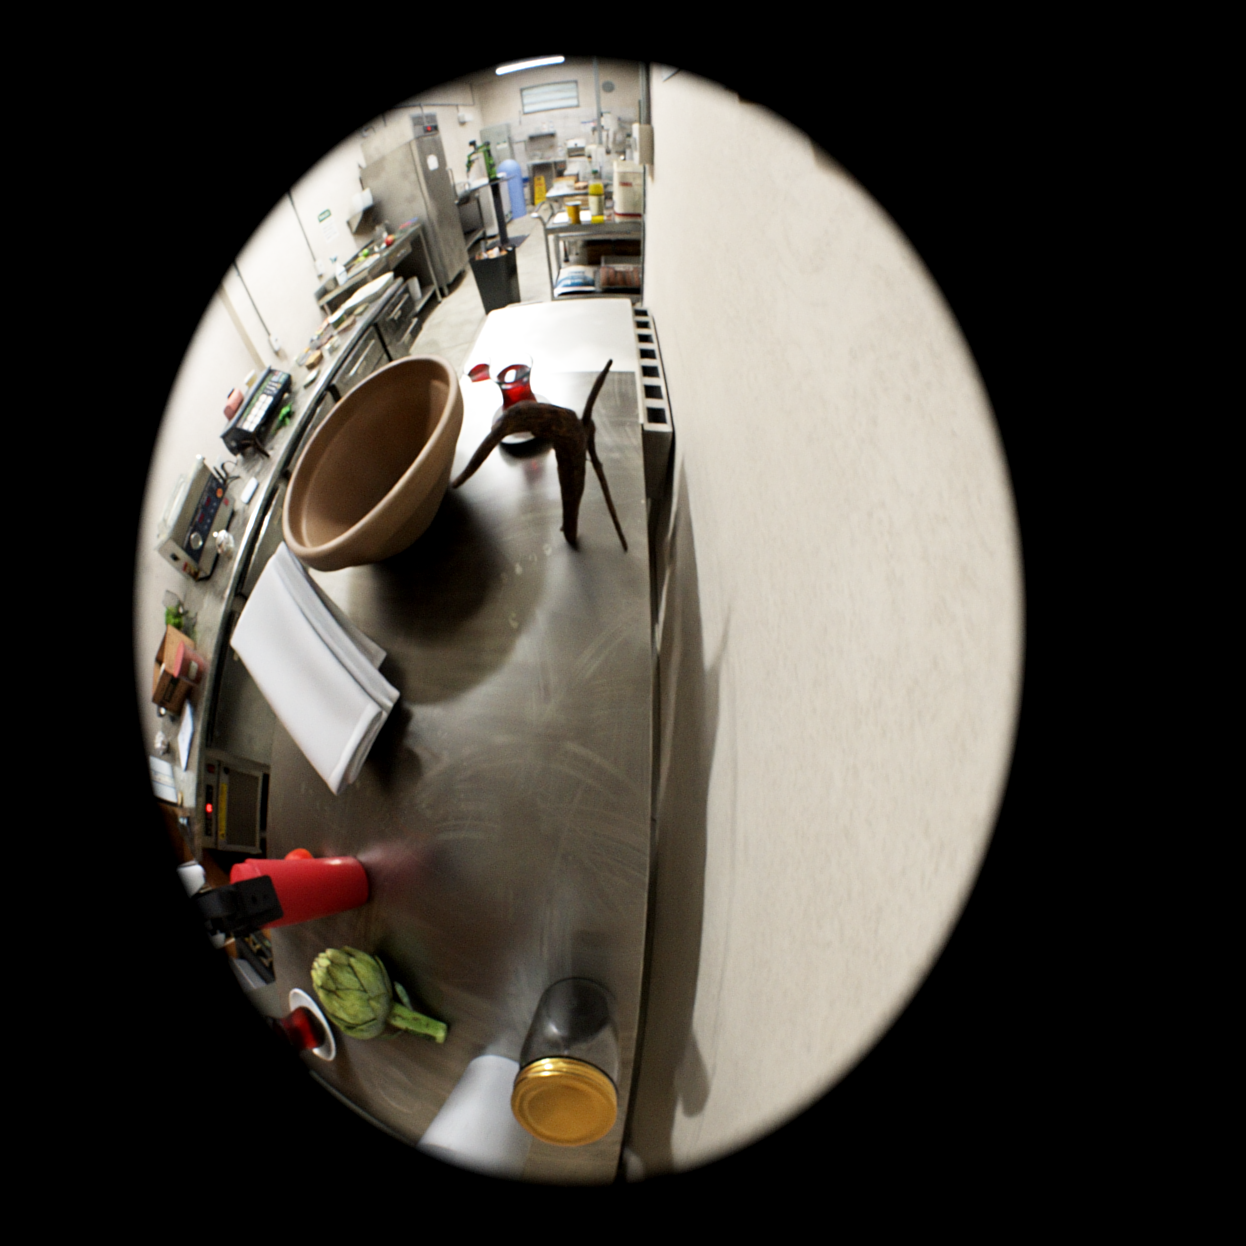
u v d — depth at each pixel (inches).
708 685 16.78
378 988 7.75
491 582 15.14
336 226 54.37
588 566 14.98
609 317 30.03
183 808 19.56
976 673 2.07
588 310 30.93
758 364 9.14
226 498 34.52
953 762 2.35
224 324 29.56
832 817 5.52
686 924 15.99
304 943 9.47
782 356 7.42
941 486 2.68
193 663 24.68
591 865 11.04
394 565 16.05
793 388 7.17
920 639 3.42
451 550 15.95
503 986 9.48
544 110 110.33
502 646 14.09
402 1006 8.29
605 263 88.25
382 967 8.90
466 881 11.03
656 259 26.07
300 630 10.85
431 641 14.44
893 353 3.11
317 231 47.51
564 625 14.17
